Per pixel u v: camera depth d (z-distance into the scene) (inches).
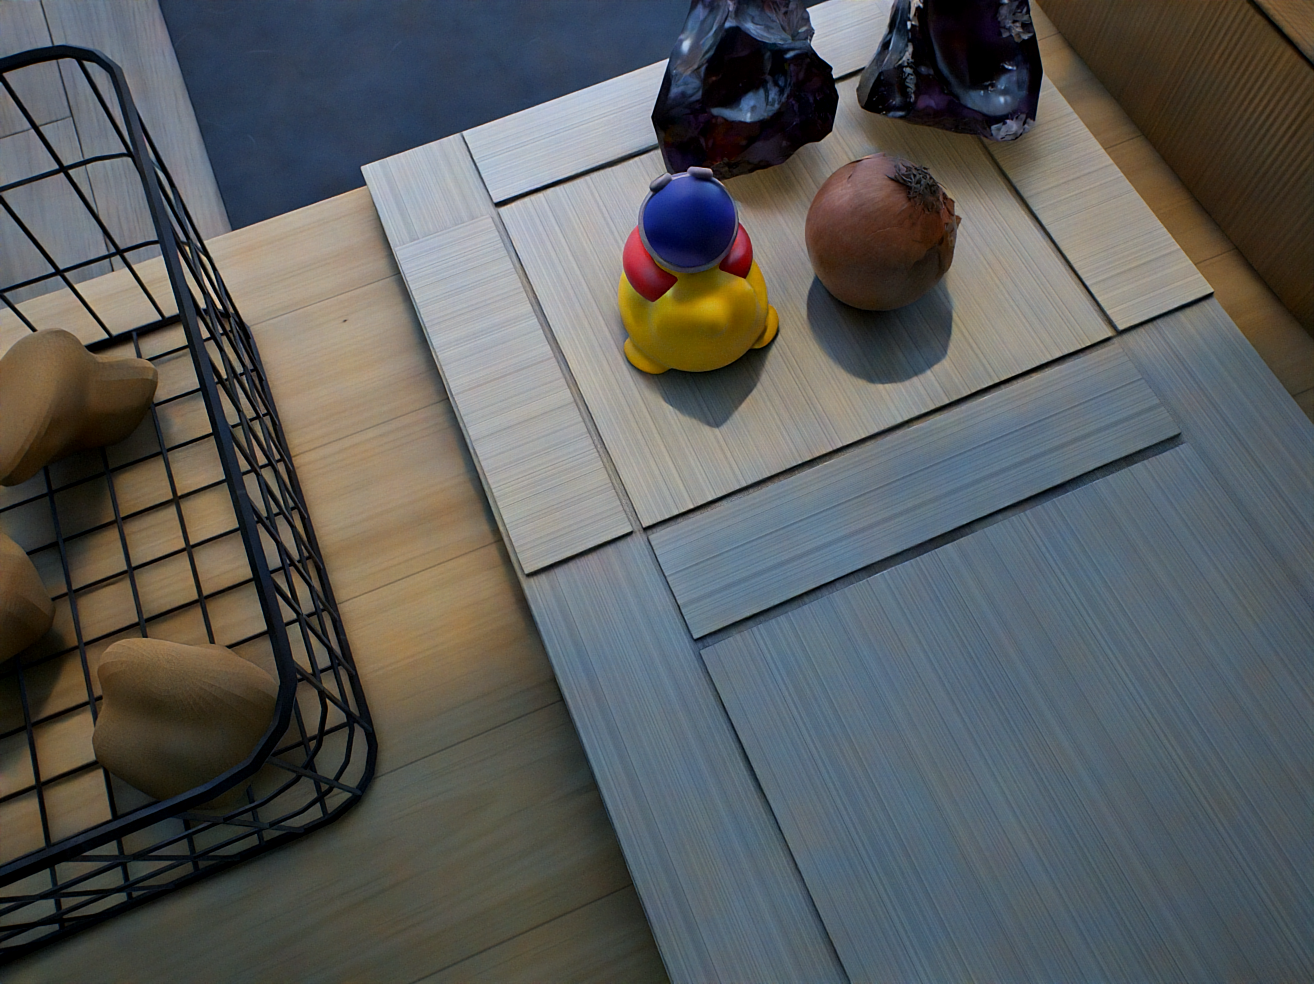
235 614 20.72
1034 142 23.01
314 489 21.73
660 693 18.67
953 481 19.92
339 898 18.55
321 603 19.29
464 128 36.40
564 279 22.12
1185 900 16.89
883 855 17.33
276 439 22.06
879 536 19.54
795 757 18.01
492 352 21.49
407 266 22.42
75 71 38.41
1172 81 22.95
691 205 18.59
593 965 17.94
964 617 18.86
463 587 20.74
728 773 18.07
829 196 19.79
